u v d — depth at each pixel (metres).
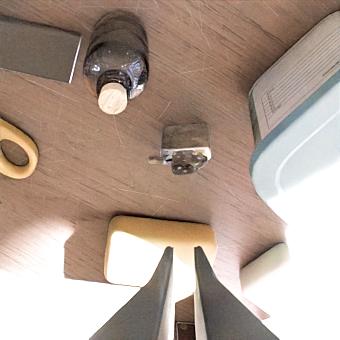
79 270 0.492
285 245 0.476
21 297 1.628
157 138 0.417
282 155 0.305
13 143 0.414
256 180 0.314
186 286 0.464
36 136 0.412
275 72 0.370
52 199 0.446
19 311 1.669
